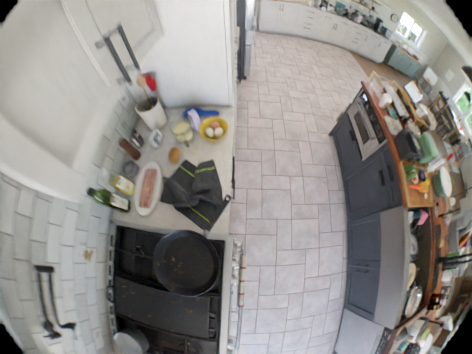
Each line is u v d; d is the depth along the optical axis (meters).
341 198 1.638
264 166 1.806
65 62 0.164
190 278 0.604
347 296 1.113
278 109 2.103
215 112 0.939
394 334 0.342
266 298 1.307
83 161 0.270
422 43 1.565
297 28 2.771
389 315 0.496
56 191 0.195
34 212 0.277
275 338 1.116
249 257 1.470
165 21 0.460
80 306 0.367
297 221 1.578
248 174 1.778
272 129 1.983
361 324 0.744
